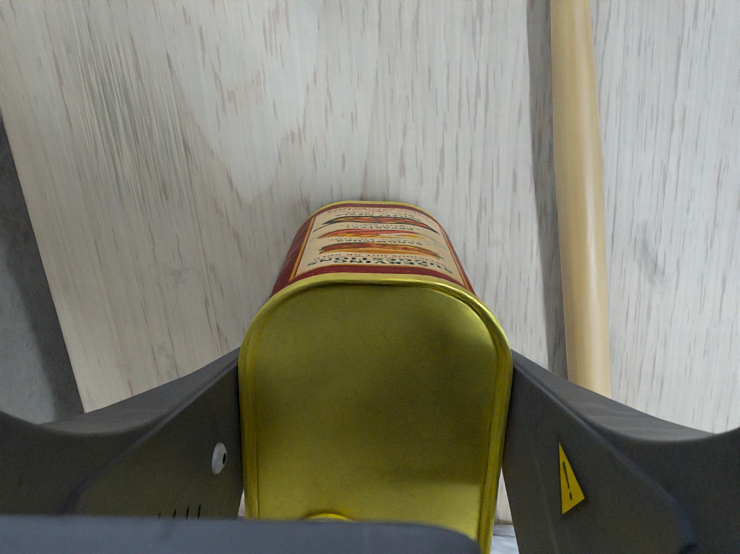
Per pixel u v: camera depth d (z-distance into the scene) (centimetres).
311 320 12.3
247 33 17.9
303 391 12.9
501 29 17.9
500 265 20.5
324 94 18.5
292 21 17.8
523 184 19.5
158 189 19.5
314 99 18.6
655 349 21.6
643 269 20.6
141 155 19.1
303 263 13.9
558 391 10.6
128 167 19.2
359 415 13.1
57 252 20.2
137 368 21.7
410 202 19.7
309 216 19.3
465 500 13.9
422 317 12.3
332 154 19.1
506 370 12.5
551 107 18.7
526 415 11.8
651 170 19.4
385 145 19.1
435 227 17.6
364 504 13.9
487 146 19.1
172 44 18.0
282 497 13.8
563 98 17.6
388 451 13.4
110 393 22.0
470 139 19.0
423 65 18.3
